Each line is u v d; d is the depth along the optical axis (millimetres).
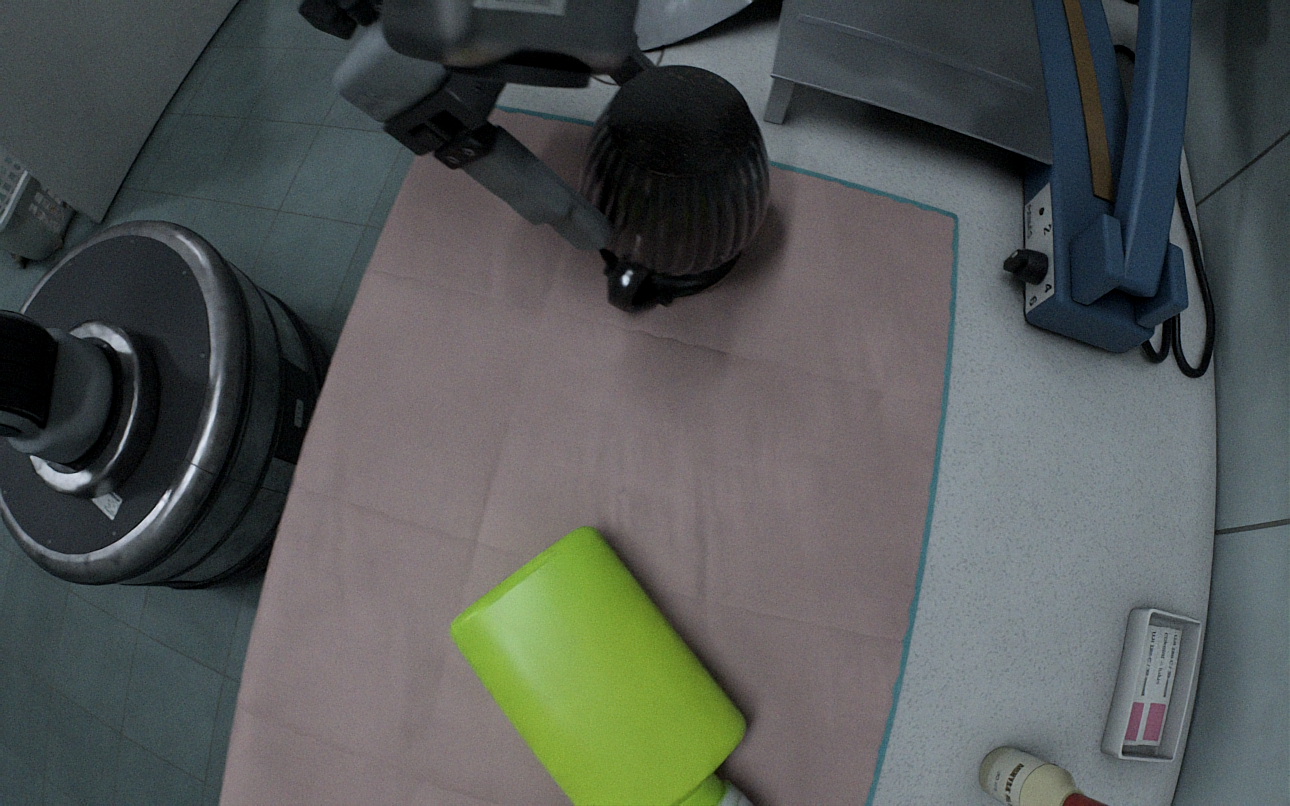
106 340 742
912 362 331
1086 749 278
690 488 314
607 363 329
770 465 317
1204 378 333
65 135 1125
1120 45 400
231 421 790
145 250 831
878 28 339
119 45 1181
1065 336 338
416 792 273
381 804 270
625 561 304
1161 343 338
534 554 305
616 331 333
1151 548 306
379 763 277
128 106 1294
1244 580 274
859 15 341
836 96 377
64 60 1033
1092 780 273
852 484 315
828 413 324
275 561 299
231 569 961
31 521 720
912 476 316
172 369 782
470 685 288
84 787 992
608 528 308
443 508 309
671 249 279
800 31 336
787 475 316
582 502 311
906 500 313
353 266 1304
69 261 829
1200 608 296
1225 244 336
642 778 243
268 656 285
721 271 337
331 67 1453
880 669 291
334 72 1448
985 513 312
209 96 1441
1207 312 342
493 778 276
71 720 1031
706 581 302
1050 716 283
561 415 322
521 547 305
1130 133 270
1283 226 277
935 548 307
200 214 1343
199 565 869
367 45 185
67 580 729
